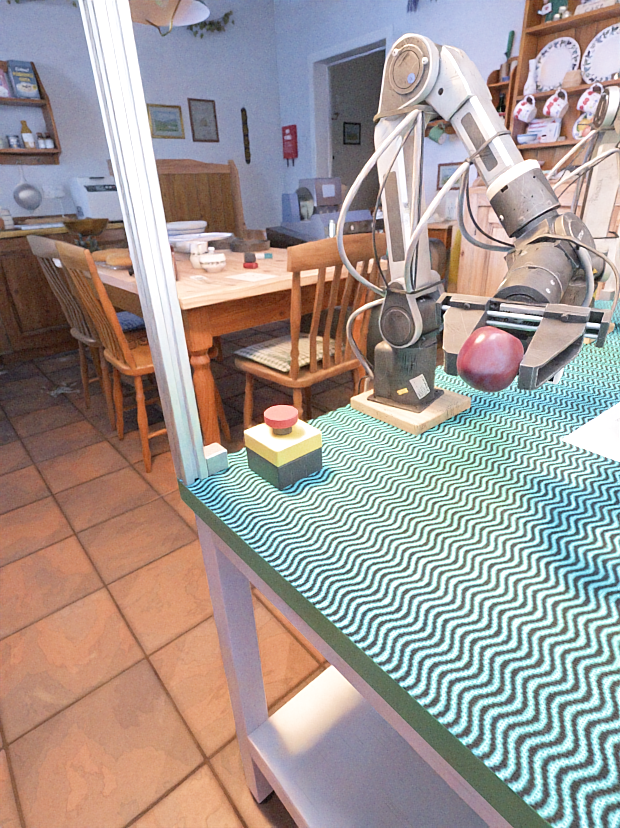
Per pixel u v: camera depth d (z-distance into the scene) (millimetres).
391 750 726
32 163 3311
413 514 488
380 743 735
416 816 649
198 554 1469
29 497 1788
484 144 493
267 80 4249
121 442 2158
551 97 2503
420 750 349
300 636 1185
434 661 337
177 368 501
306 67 4013
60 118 3350
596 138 816
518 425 654
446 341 406
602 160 789
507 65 2763
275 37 4173
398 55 502
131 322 2228
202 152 4074
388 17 3306
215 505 516
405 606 382
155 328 466
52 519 1659
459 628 361
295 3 3889
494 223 2623
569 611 371
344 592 398
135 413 2438
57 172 3440
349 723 765
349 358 1724
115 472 1925
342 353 1795
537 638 351
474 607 379
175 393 502
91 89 3415
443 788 677
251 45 4058
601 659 333
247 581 637
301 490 535
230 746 957
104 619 1257
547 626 360
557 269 441
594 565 414
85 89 3391
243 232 4404
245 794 880
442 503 503
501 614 371
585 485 521
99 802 878
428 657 340
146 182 419
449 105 502
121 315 2362
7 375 3051
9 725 1013
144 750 957
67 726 1006
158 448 2092
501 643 348
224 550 549
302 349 1746
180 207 4068
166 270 453
